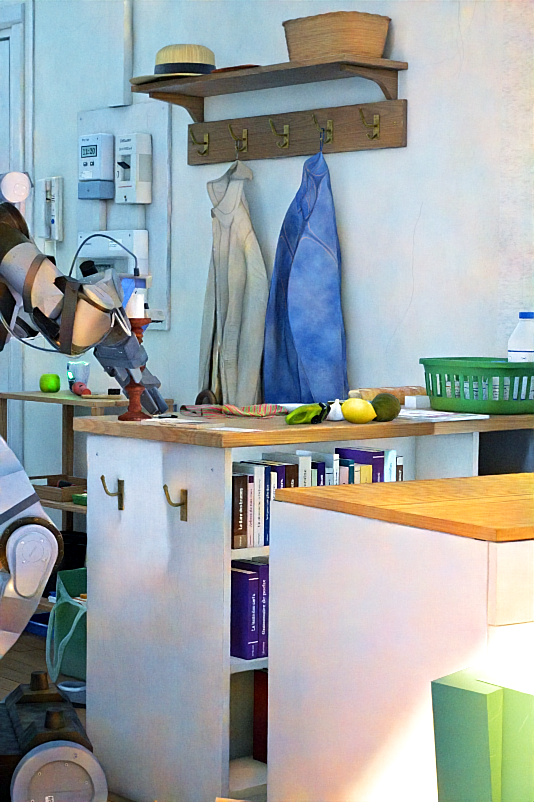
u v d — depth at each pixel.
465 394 4.114
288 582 2.974
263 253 5.044
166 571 3.608
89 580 3.832
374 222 4.677
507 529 2.504
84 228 5.731
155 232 5.425
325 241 4.677
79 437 5.823
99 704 3.817
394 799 2.723
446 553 2.594
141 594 3.680
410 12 4.545
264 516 3.540
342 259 4.781
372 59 4.467
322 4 4.810
